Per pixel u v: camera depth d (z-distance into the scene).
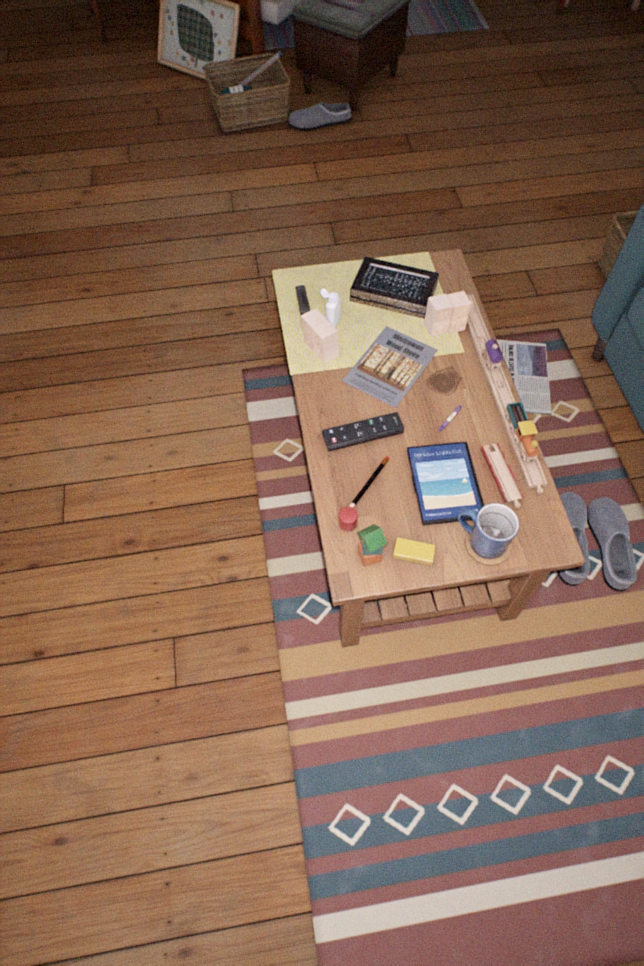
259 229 2.507
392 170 2.691
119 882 1.414
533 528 1.367
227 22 2.868
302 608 1.725
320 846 1.443
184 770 1.528
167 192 2.624
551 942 1.353
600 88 2.996
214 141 2.800
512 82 3.025
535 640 1.678
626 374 1.899
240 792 1.503
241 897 1.399
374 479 1.423
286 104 2.798
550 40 3.217
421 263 1.780
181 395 2.096
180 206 2.580
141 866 1.429
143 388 2.112
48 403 2.082
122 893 1.404
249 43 3.216
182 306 2.299
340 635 1.648
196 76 3.045
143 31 3.281
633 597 1.736
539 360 2.149
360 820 1.469
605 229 2.497
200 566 1.792
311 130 2.835
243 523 1.859
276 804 1.490
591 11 3.363
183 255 2.434
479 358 1.604
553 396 2.081
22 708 1.602
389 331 1.650
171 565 1.794
